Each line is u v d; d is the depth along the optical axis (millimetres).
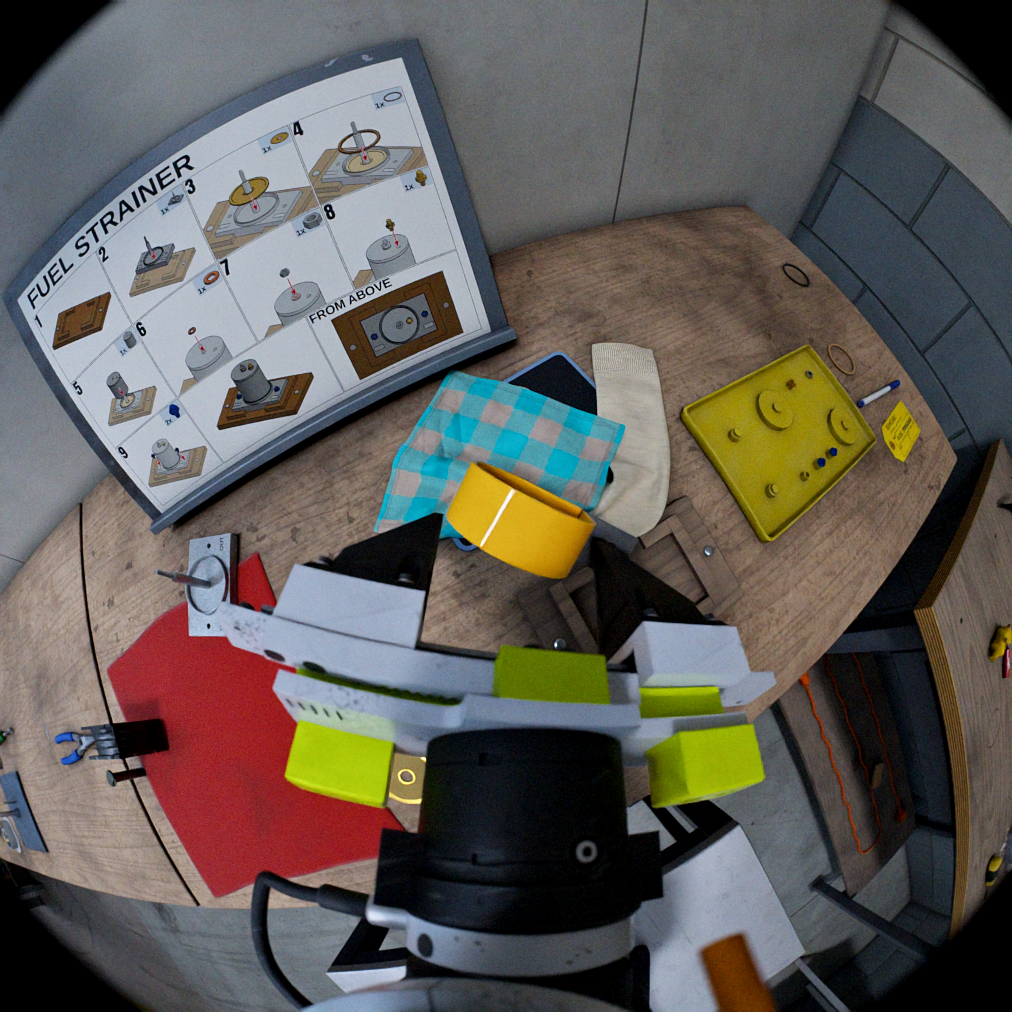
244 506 372
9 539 298
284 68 157
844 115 326
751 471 363
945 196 253
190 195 193
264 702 304
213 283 251
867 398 387
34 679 283
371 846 257
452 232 316
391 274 319
